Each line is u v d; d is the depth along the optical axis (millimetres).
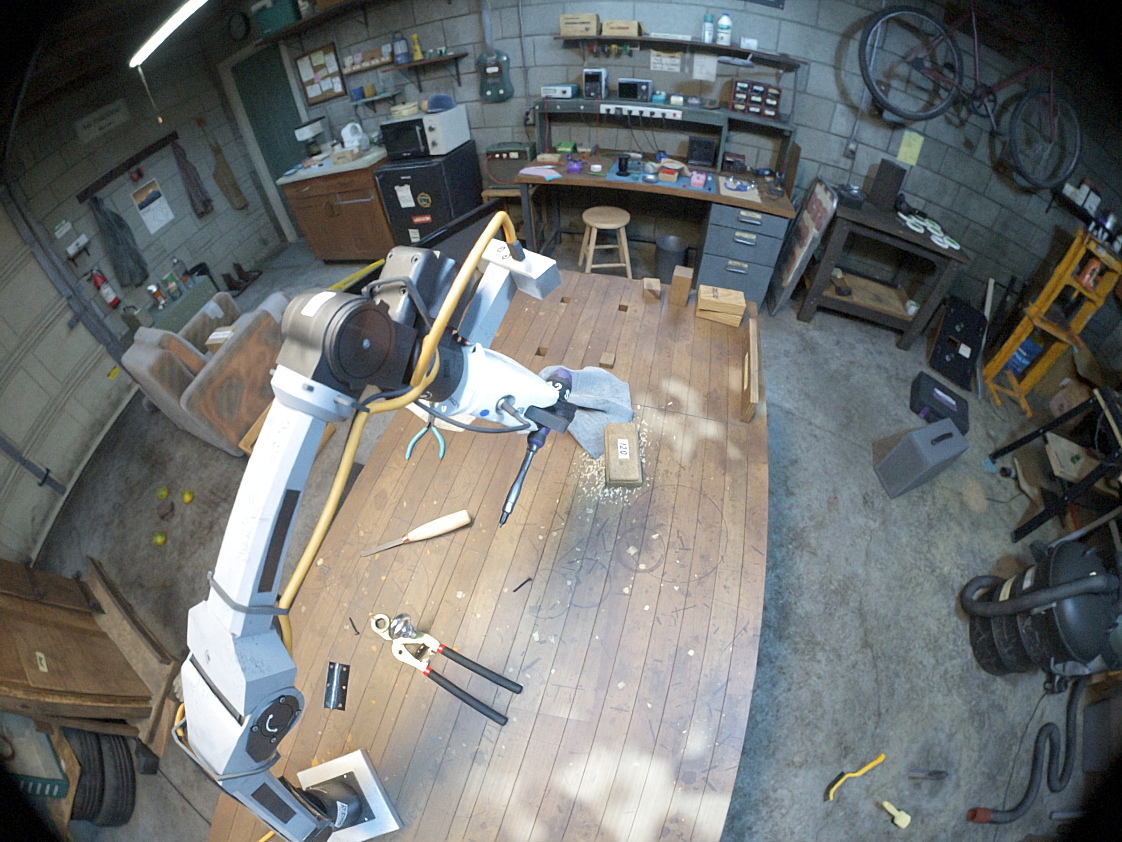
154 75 1406
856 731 943
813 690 1072
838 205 1623
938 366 1917
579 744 432
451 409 332
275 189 3022
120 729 741
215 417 1432
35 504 1343
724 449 698
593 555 598
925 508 1426
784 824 794
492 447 727
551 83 1920
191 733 164
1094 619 466
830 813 778
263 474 194
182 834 630
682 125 1939
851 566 1329
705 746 414
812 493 1545
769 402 1858
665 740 426
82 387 1748
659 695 466
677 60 1621
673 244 2411
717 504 635
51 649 629
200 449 1865
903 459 1376
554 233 2670
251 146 2557
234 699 164
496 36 1712
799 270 1942
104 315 1850
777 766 932
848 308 2060
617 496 656
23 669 415
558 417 386
